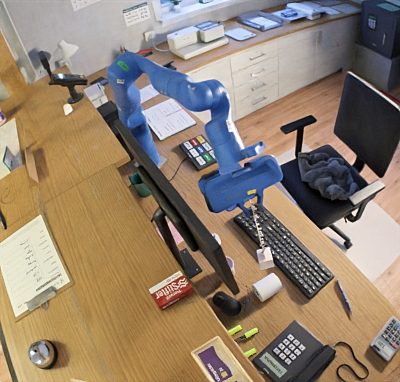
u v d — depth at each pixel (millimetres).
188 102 679
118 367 638
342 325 908
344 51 2799
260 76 2453
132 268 800
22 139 1280
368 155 1476
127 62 825
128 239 858
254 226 1184
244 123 2708
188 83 671
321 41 2481
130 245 845
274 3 2669
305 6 2427
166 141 1599
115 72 818
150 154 1414
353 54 2784
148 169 767
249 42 2187
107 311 732
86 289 779
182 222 752
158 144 1595
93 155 1105
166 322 696
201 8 2303
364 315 909
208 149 1479
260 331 957
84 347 677
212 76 2208
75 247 868
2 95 1954
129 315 719
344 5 2627
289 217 1209
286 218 1209
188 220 653
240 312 1011
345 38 2670
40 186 1057
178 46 2150
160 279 769
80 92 1420
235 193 715
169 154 1536
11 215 994
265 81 2521
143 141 1345
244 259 1133
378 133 1348
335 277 1020
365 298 946
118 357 654
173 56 2204
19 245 900
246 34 2252
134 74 847
